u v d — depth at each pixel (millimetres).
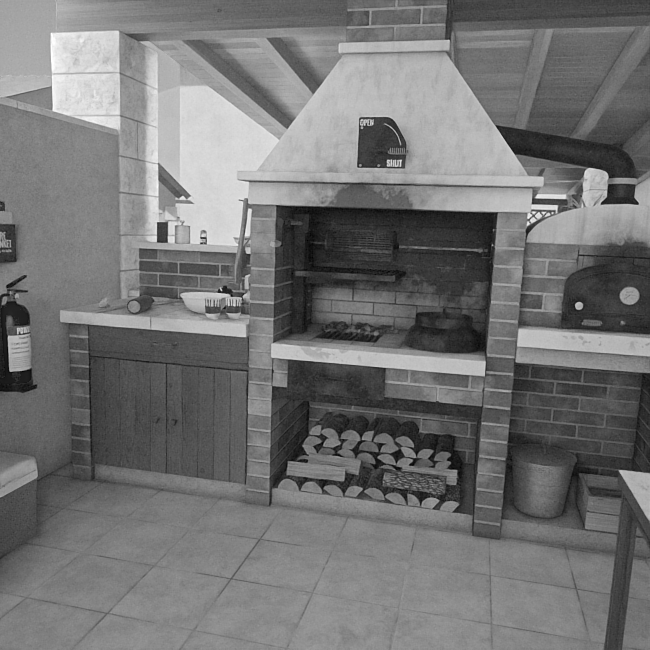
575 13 3098
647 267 2531
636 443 3198
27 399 3084
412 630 2114
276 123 6620
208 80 5675
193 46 4592
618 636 1426
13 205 2896
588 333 2523
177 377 3018
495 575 2474
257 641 2027
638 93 5338
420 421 3470
